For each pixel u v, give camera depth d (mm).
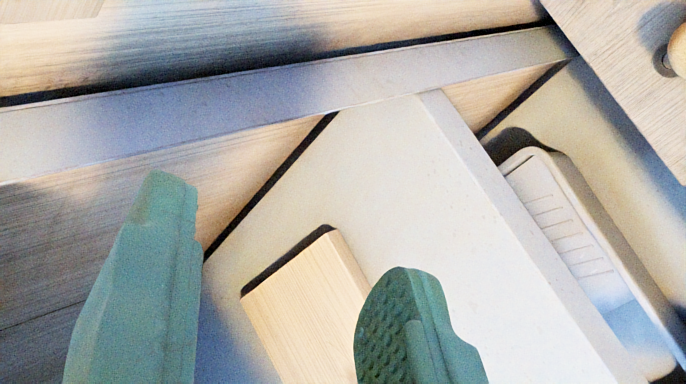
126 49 360
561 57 642
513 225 482
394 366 175
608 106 790
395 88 488
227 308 693
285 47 449
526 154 792
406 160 519
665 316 765
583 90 804
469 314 513
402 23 514
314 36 458
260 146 566
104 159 339
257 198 671
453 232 507
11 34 306
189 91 389
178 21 363
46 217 469
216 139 510
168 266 143
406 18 511
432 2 511
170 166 506
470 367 166
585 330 463
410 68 510
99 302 139
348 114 545
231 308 689
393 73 496
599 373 458
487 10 582
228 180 591
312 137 613
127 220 171
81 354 132
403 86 494
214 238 704
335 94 452
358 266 569
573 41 528
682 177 499
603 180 811
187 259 149
